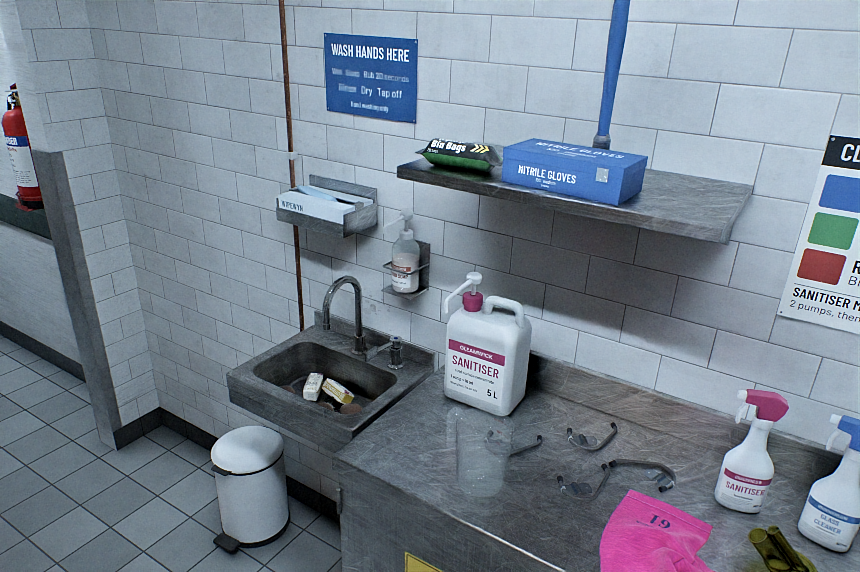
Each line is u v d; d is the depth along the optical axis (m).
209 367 2.520
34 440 2.777
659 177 1.244
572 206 1.085
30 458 2.670
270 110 1.854
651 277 1.395
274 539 2.302
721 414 1.393
